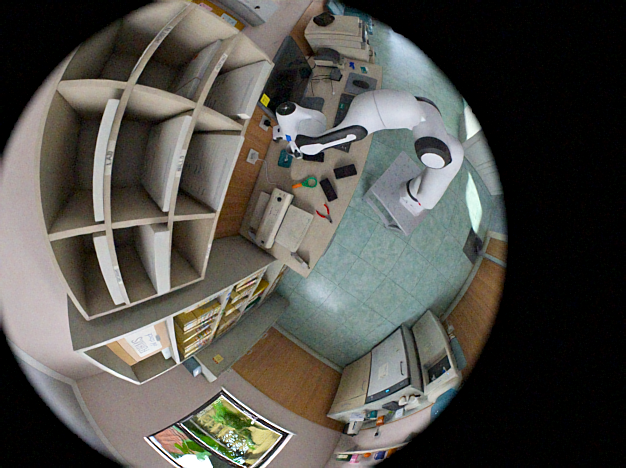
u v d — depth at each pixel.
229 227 1.016
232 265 0.773
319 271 1.489
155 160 0.294
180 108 0.196
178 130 0.209
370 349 1.088
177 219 0.322
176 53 0.138
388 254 0.988
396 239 0.917
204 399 0.799
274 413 0.764
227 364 0.891
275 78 0.338
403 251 0.875
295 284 1.700
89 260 0.335
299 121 0.369
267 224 0.864
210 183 0.386
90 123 0.161
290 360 1.438
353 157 0.548
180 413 0.575
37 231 0.133
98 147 0.110
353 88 0.372
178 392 0.776
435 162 0.099
